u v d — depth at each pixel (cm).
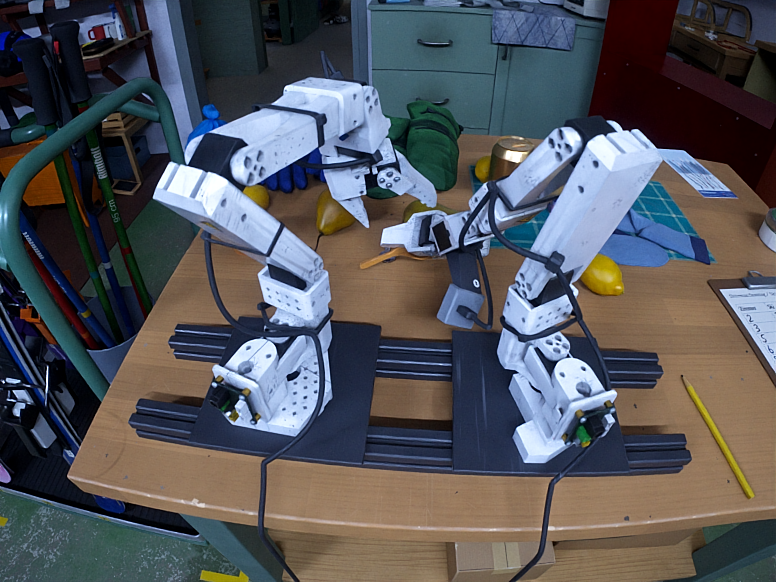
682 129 133.4
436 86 188.4
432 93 190.8
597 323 52.7
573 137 24.7
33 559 92.1
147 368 48.0
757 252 64.0
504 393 41.4
